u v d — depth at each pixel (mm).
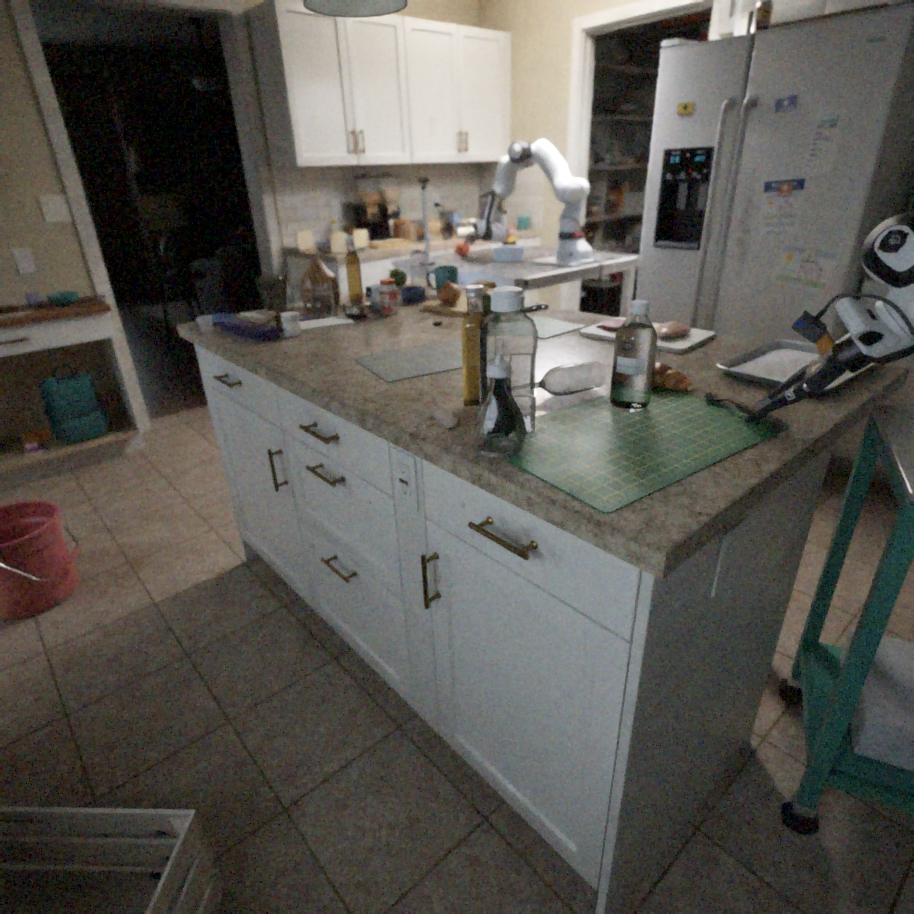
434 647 1254
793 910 1133
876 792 1133
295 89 3089
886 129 2013
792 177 2249
